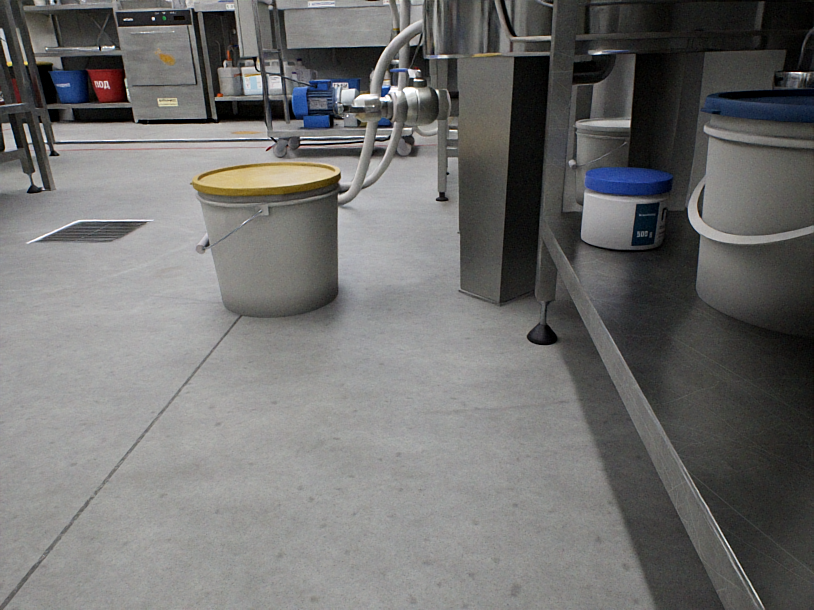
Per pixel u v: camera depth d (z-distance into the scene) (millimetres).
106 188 2352
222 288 1153
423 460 718
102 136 4082
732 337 516
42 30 5160
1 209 2046
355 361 957
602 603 526
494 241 1118
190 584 555
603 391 855
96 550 597
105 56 5205
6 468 722
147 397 869
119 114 5383
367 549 590
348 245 1555
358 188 1880
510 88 998
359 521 626
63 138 4023
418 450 737
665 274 666
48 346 1035
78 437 779
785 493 334
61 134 4263
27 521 637
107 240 1659
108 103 4916
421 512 636
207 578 561
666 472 386
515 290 1175
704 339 514
